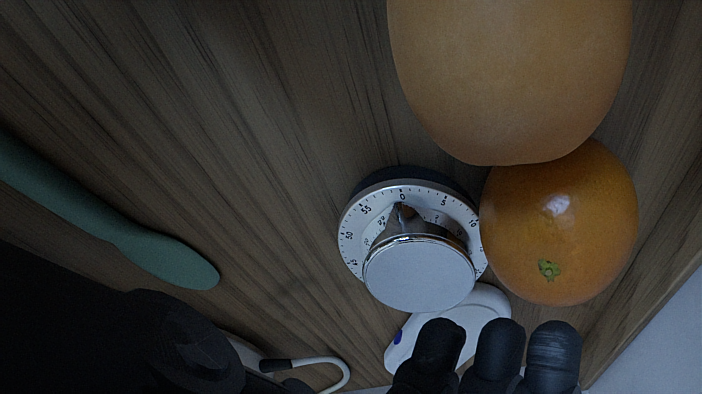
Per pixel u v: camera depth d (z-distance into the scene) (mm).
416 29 65
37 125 94
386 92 113
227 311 200
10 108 88
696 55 120
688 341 208
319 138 122
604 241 119
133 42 84
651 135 149
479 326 254
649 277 221
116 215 125
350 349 276
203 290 180
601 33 65
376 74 108
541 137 80
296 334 239
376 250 134
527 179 113
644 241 220
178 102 101
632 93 130
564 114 76
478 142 80
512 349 89
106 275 155
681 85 130
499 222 124
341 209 153
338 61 102
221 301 191
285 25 91
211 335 55
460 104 72
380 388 369
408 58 72
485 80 67
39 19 73
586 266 124
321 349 266
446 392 98
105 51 84
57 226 126
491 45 62
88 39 80
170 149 113
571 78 69
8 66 79
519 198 116
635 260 235
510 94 69
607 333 298
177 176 122
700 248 172
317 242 168
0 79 81
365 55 102
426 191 132
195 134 111
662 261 205
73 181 110
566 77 69
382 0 91
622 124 141
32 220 120
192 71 94
